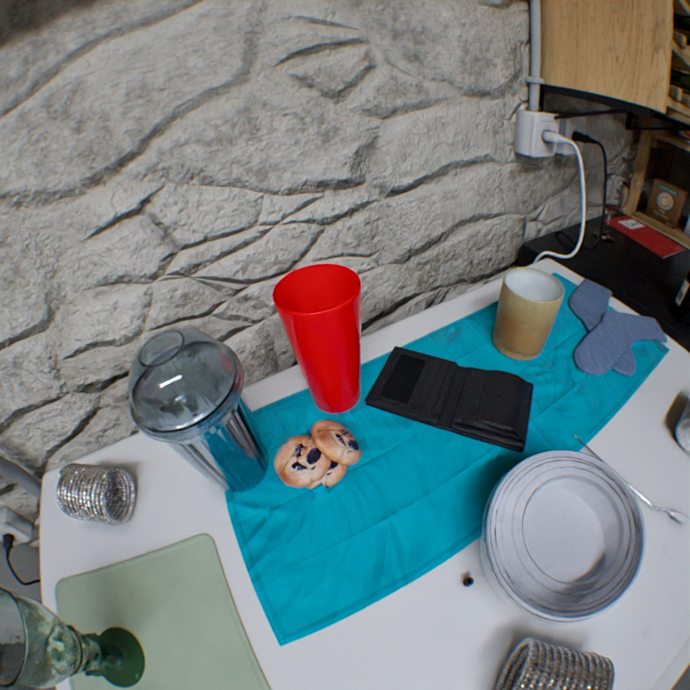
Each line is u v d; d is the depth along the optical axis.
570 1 0.296
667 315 0.468
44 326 0.350
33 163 0.242
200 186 0.365
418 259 0.607
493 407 0.356
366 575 0.261
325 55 0.327
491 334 0.469
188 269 0.421
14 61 0.159
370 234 0.527
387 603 0.240
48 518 0.299
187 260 0.413
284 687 0.188
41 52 0.172
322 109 0.373
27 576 0.464
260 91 0.326
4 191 0.236
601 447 0.314
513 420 0.341
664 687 0.115
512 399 0.360
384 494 0.318
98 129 0.264
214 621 0.231
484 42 0.385
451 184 0.537
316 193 0.444
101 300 0.379
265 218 0.432
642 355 0.399
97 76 0.227
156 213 0.357
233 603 0.244
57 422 0.433
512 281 0.419
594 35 0.307
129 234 0.354
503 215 0.643
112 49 0.217
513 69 0.435
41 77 0.191
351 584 0.256
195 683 0.183
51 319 0.352
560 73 0.408
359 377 0.382
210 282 0.448
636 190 0.775
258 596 0.251
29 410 0.394
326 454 0.315
